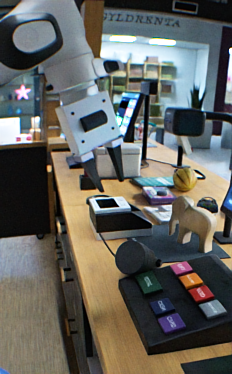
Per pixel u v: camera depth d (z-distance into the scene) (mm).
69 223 1071
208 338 634
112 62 557
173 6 4260
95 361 1187
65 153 2027
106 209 953
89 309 710
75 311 1419
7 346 1980
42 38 443
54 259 2903
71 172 1620
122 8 4112
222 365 487
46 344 2032
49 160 3030
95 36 3912
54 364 1906
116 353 608
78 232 1017
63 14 458
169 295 706
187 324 633
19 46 427
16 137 4387
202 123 813
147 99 1785
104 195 1269
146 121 1850
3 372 685
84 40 510
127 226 985
